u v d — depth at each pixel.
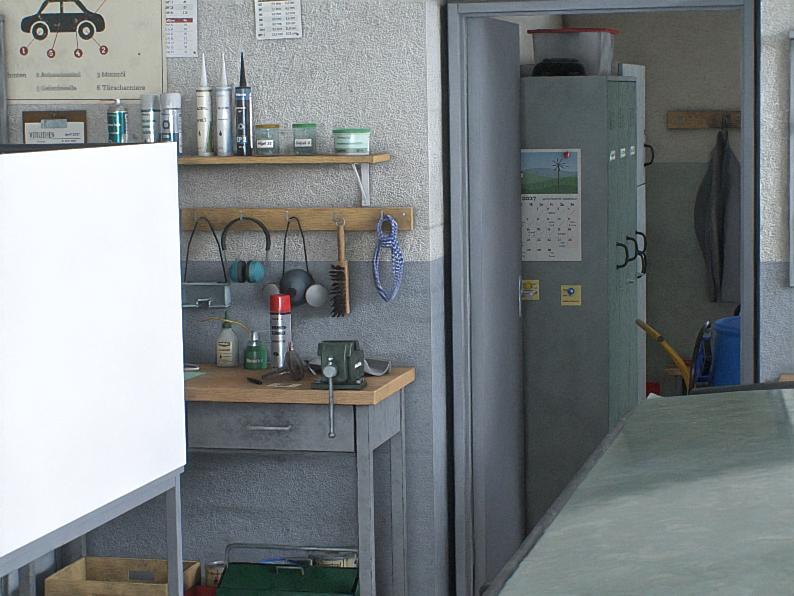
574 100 7.052
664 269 9.169
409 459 5.933
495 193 6.358
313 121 5.890
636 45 9.085
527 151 7.115
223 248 5.928
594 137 7.049
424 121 5.802
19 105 6.124
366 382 5.494
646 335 9.226
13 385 4.218
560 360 7.172
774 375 5.624
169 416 5.087
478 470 6.179
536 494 7.252
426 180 5.822
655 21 9.052
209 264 6.022
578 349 7.150
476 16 5.941
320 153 5.895
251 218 5.897
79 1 6.032
